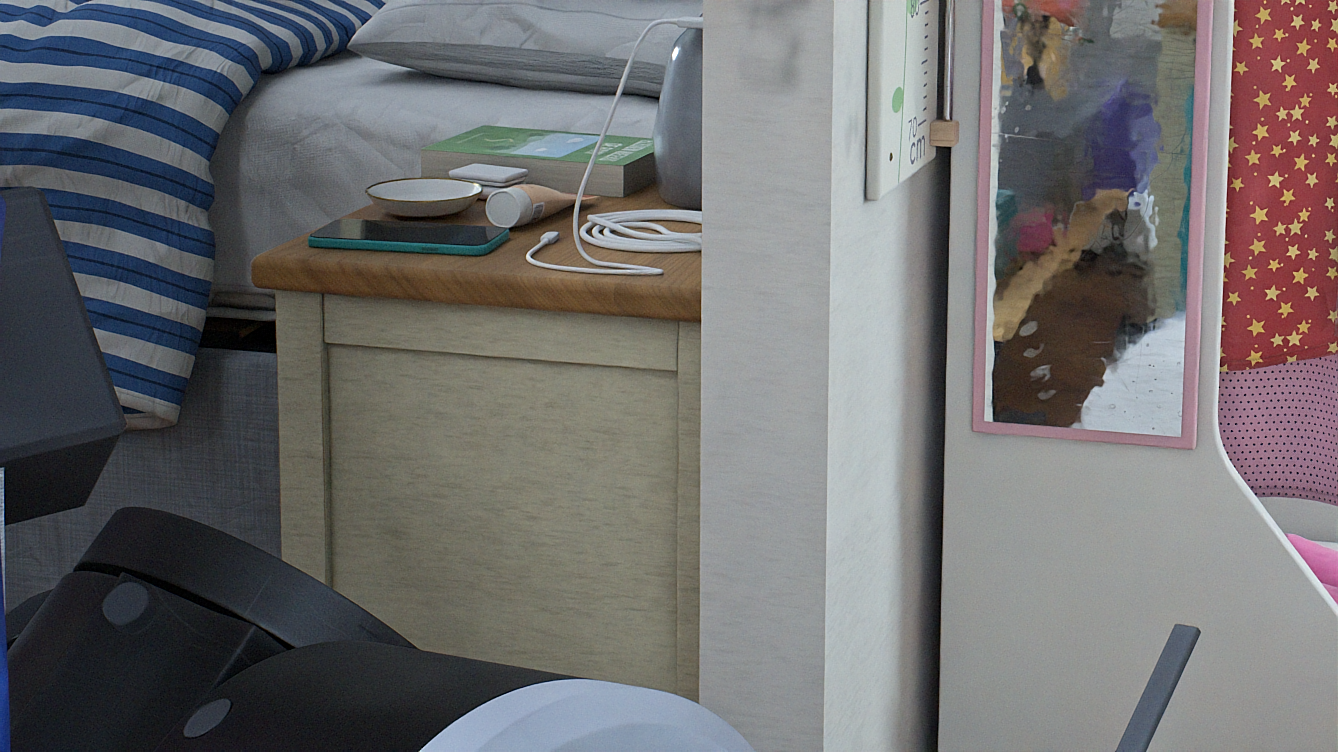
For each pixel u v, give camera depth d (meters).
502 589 2.273
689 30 2.468
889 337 2.255
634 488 2.240
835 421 2.108
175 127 2.741
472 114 2.771
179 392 2.743
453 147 2.540
